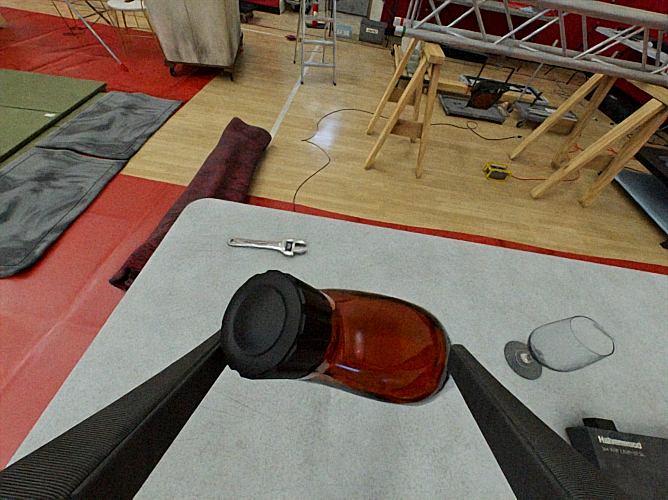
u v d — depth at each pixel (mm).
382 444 430
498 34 4753
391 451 426
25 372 1033
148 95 2432
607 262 1836
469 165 2415
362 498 387
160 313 517
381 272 645
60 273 1299
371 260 664
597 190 2072
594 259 1838
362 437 433
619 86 4257
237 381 461
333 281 612
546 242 1888
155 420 53
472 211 2003
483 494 407
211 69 3025
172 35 2493
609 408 511
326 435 429
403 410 465
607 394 527
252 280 80
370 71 3640
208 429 415
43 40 2951
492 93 1741
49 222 1458
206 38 2547
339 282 612
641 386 546
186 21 2419
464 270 681
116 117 2133
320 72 3386
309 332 69
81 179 1695
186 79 2788
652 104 1605
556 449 51
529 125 3158
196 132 2202
